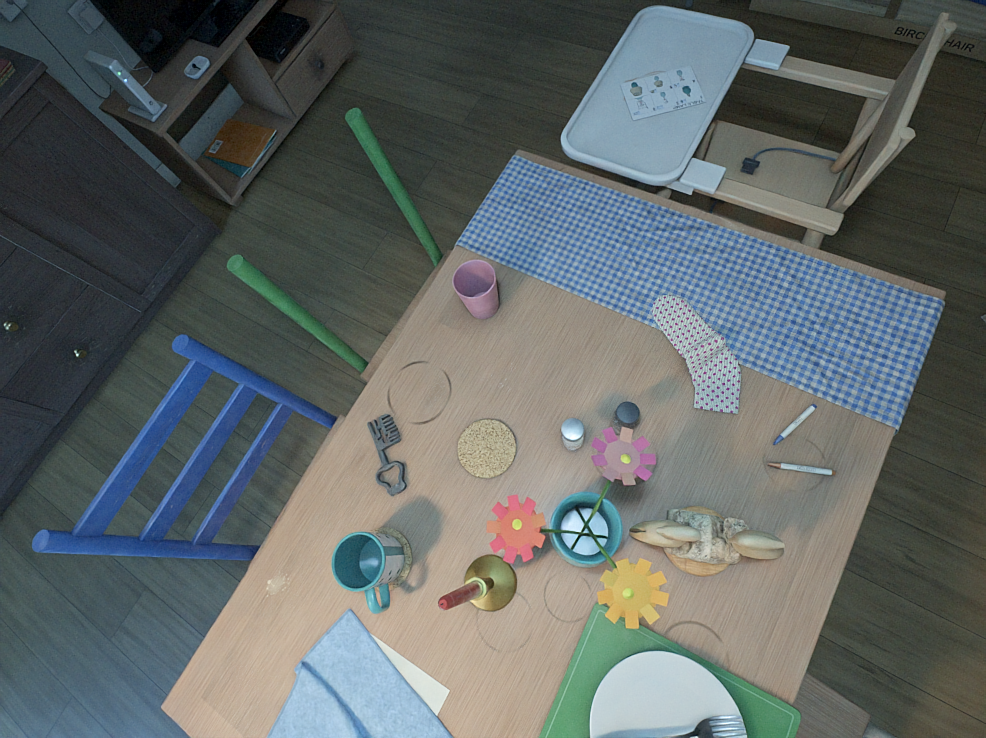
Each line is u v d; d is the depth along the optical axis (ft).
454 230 6.227
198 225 6.447
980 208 5.214
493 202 3.253
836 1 6.338
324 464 2.852
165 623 5.174
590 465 2.606
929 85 5.802
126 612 5.283
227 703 2.506
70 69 5.696
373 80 7.369
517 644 2.381
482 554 2.546
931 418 4.628
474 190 6.383
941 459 4.502
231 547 3.570
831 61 6.139
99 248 5.555
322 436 5.591
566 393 2.757
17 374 5.354
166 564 5.389
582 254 3.024
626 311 2.855
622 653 2.279
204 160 7.117
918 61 2.619
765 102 6.099
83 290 5.586
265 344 6.129
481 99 6.887
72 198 5.126
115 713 4.951
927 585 4.204
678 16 3.534
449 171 6.555
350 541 2.427
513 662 2.358
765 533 1.976
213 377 6.095
